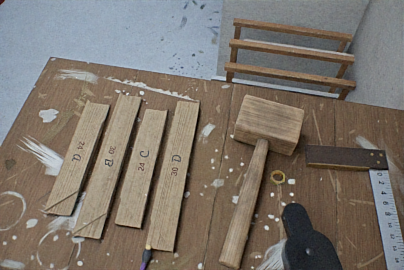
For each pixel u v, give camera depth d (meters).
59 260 0.569
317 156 0.662
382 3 1.152
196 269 0.565
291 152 0.663
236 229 0.571
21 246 0.580
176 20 2.192
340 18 1.278
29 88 1.892
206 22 2.185
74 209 0.616
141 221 0.597
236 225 0.575
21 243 0.583
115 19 2.191
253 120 0.651
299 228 0.575
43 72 0.783
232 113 0.730
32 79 1.926
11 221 0.602
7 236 0.588
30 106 0.733
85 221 0.586
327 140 0.698
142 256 0.561
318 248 0.556
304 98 0.753
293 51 1.192
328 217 0.614
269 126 0.644
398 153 0.684
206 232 0.597
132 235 0.593
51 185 0.639
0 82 1.912
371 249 0.585
